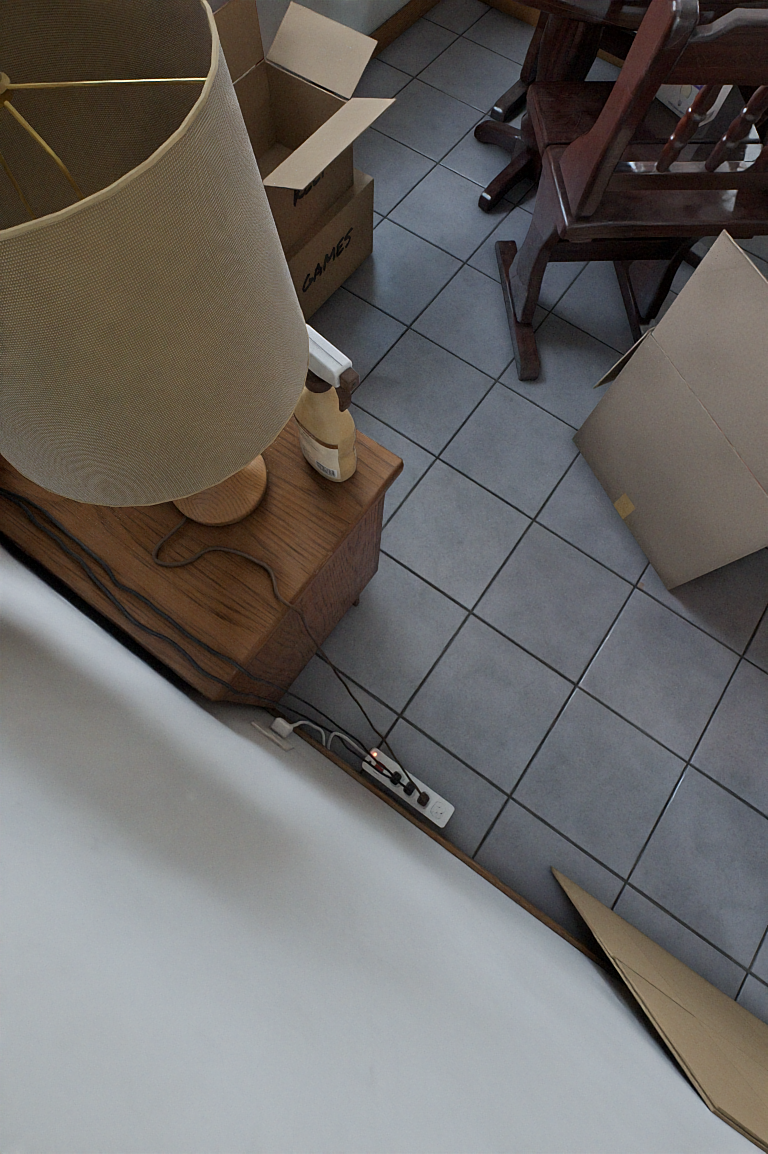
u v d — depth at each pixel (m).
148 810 0.278
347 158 1.285
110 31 0.343
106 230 0.244
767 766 1.212
